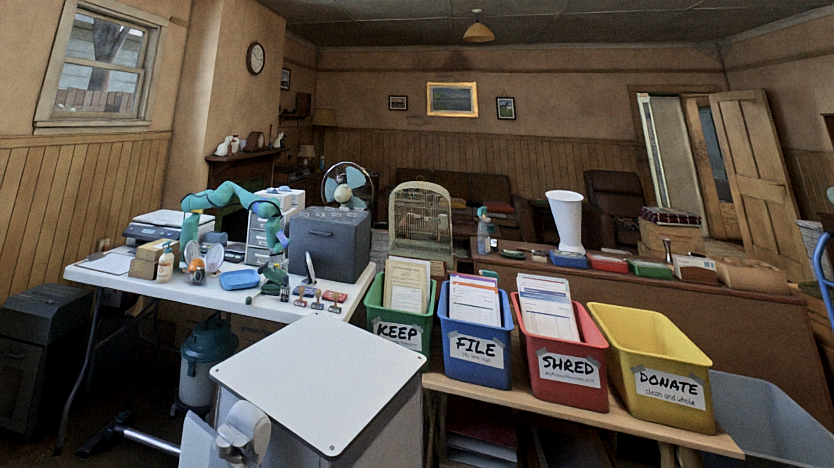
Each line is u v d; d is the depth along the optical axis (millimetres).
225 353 2067
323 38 6153
